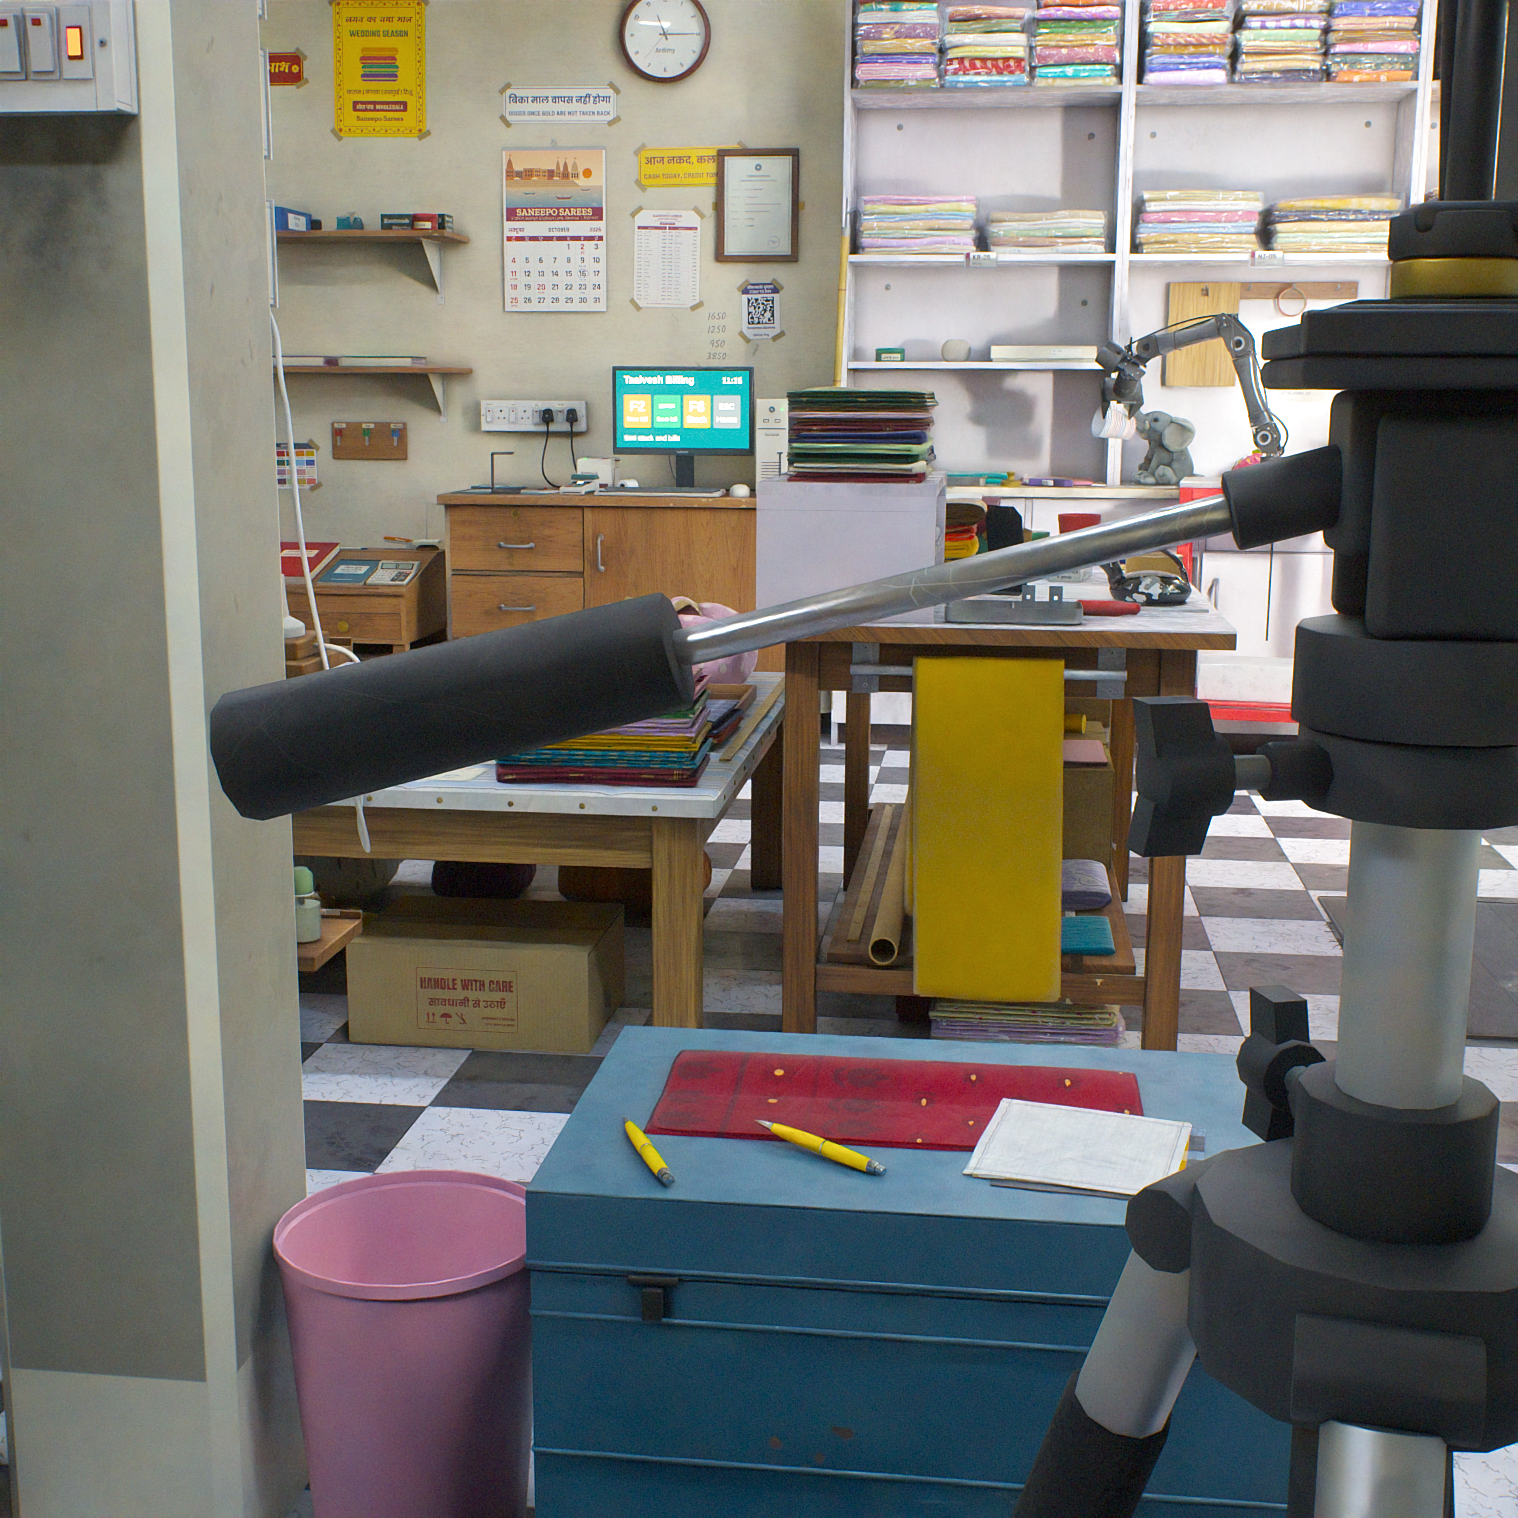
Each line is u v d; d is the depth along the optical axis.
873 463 2.792
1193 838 0.371
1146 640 2.728
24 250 1.499
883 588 0.388
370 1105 2.858
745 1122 1.644
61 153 1.481
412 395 6.235
